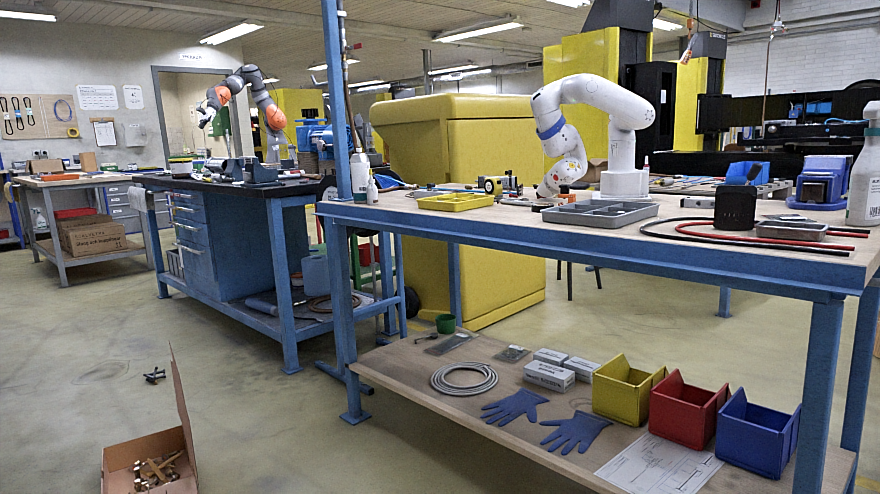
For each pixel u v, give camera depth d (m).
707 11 7.925
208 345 2.925
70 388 2.474
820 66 8.523
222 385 2.438
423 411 2.134
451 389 1.786
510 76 12.860
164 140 7.291
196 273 3.220
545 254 1.281
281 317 2.491
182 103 9.717
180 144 9.902
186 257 3.298
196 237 3.106
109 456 1.812
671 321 2.982
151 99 7.128
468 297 2.859
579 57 4.992
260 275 3.216
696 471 1.326
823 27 8.406
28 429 2.128
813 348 0.912
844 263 0.835
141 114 7.065
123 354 2.850
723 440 1.355
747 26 9.032
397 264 2.588
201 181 2.893
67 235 4.386
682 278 1.053
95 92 6.670
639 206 1.367
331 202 1.883
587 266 4.224
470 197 1.679
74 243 4.348
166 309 3.593
